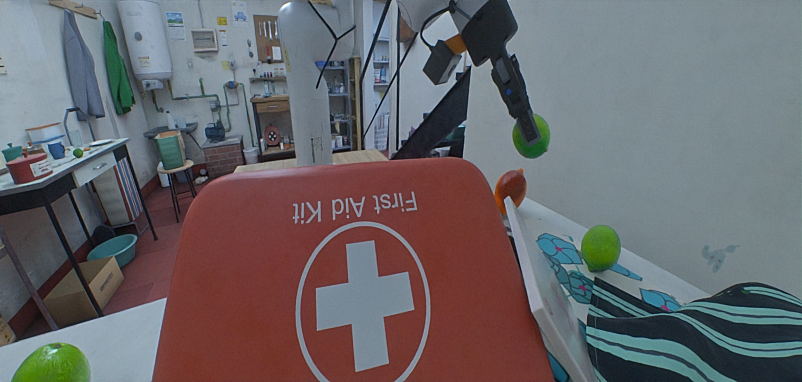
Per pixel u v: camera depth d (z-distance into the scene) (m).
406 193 0.175
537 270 0.178
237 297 0.124
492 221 0.178
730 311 0.192
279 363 0.115
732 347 0.167
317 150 0.535
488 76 0.706
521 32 0.586
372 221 0.160
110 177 1.716
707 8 0.292
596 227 0.335
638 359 0.186
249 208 0.148
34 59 1.289
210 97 3.160
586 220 0.513
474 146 0.804
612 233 0.317
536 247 0.246
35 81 1.294
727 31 0.278
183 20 2.745
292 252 0.141
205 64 3.017
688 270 0.358
